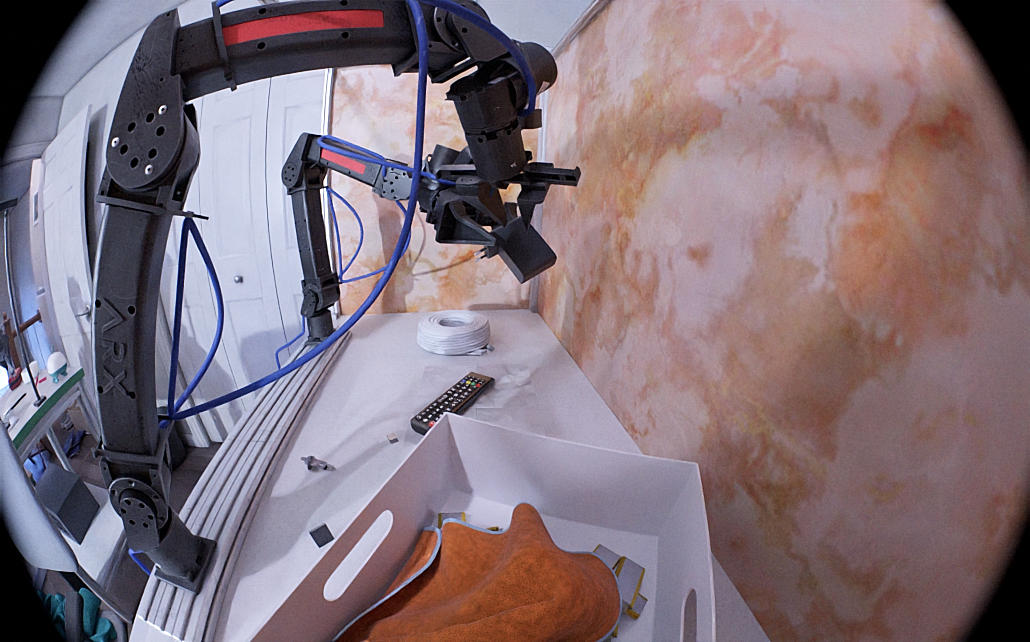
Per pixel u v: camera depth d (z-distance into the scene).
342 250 0.841
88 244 0.640
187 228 0.157
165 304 0.995
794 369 0.205
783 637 0.146
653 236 0.399
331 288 0.634
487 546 0.259
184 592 0.134
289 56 0.131
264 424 0.392
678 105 0.302
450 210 0.415
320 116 0.945
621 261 0.489
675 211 0.348
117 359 0.104
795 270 0.199
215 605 0.151
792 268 0.202
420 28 0.163
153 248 0.116
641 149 0.396
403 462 0.255
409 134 0.755
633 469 0.280
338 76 0.636
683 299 0.350
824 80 0.121
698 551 0.189
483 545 0.259
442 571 0.244
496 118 0.259
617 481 0.291
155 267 0.127
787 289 0.209
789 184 0.189
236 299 1.117
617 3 0.353
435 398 0.553
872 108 0.092
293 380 0.511
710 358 0.309
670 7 0.250
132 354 0.114
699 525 0.206
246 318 1.163
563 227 0.737
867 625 0.072
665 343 0.389
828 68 0.112
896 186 0.096
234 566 0.208
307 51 0.136
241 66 0.112
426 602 0.217
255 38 0.105
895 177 0.095
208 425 1.280
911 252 0.096
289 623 0.122
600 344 0.579
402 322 0.879
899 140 0.081
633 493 0.291
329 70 0.611
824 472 0.165
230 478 0.286
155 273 0.130
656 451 0.406
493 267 0.953
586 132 0.563
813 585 0.142
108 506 0.485
